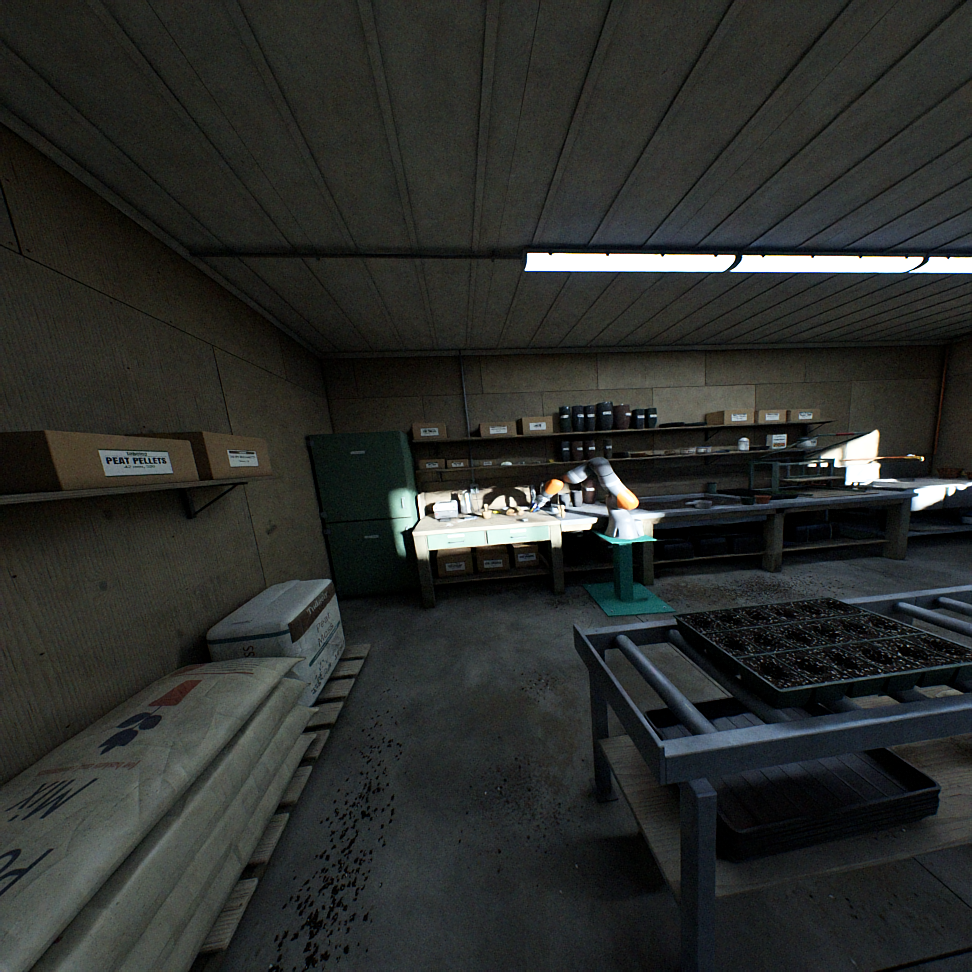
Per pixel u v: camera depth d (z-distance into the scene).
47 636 0.752
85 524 0.852
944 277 1.897
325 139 0.901
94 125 0.831
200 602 1.181
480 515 2.496
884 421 3.204
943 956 0.601
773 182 1.128
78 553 0.830
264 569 1.568
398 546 2.317
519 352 2.700
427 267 1.516
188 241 1.262
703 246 1.476
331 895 0.730
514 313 2.049
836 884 0.702
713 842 0.484
